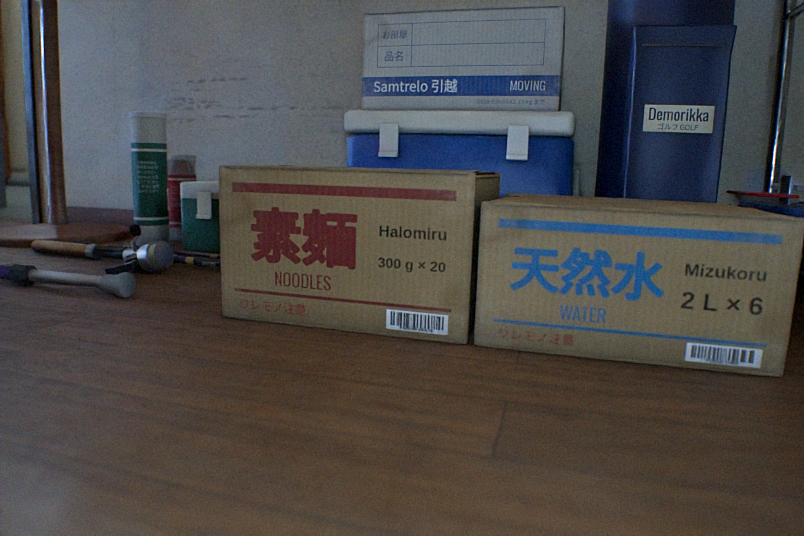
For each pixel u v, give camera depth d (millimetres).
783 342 545
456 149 968
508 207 601
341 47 1330
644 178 883
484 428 431
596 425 440
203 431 411
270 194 676
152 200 1282
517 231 602
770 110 1104
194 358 565
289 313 694
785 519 316
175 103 1479
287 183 667
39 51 1580
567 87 1207
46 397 455
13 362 531
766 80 1097
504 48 940
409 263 642
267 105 1406
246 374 527
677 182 870
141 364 542
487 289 621
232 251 702
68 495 321
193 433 407
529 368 567
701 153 854
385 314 659
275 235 683
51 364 531
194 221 1226
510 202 599
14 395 456
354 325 672
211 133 1462
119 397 463
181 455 375
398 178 629
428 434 419
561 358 599
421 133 990
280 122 1404
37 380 490
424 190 623
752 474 367
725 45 816
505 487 350
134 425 415
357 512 320
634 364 585
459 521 314
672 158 865
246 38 1394
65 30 1543
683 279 563
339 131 1365
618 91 960
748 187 1056
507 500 336
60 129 1353
